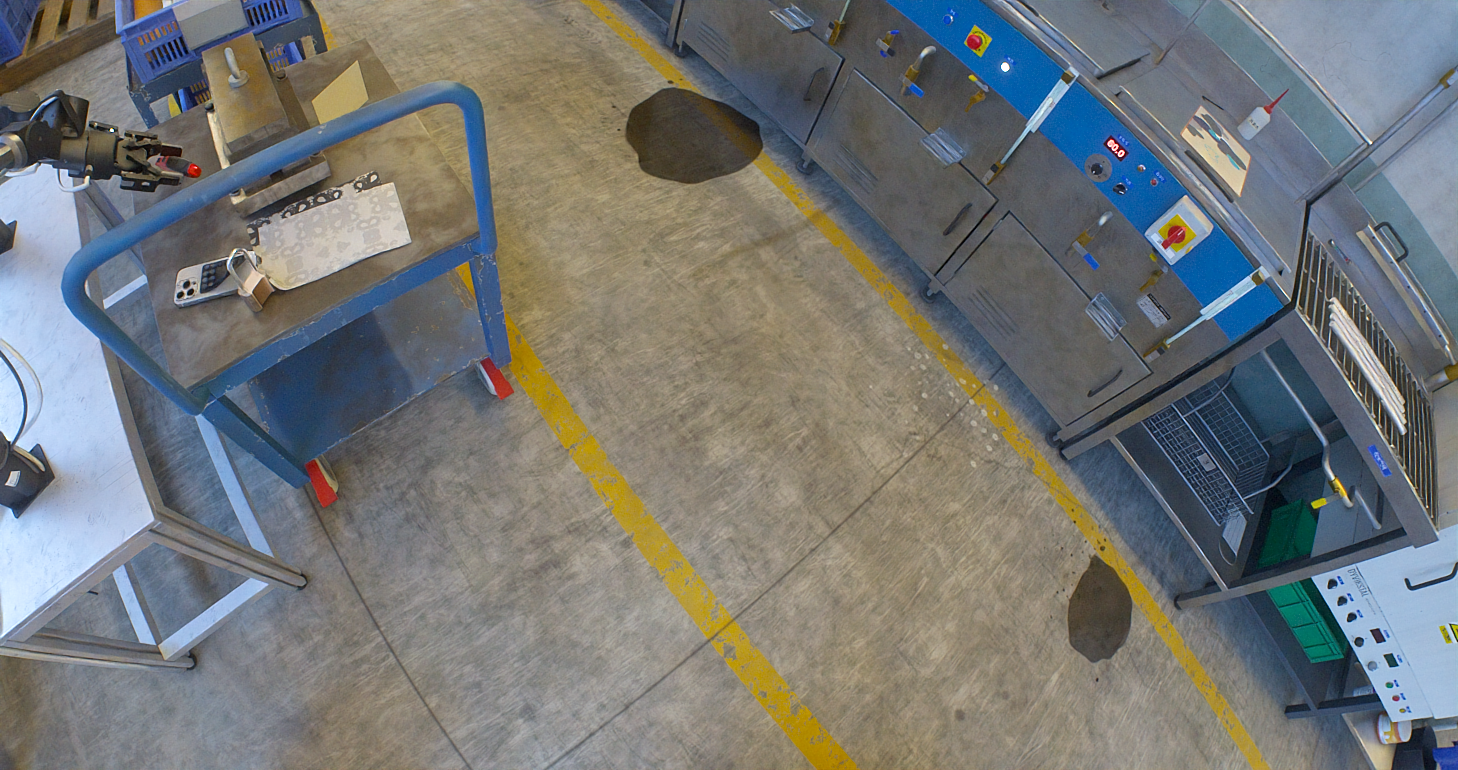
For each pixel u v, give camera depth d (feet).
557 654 3.915
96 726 2.617
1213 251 3.655
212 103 2.630
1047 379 5.506
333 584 3.689
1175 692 4.879
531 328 5.025
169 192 2.564
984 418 5.802
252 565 2.873
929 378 5.849
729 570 4.508
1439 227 3.595
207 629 2.927
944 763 4.144
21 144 1.517
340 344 3.864
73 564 1.742
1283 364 5.674
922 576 4.861
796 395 5.372
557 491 4.457
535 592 4.075
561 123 6.240
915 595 4.767
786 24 5.473
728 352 5.402
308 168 2.628
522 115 6.167
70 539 1.779
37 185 2.397
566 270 5.378
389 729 3.365
